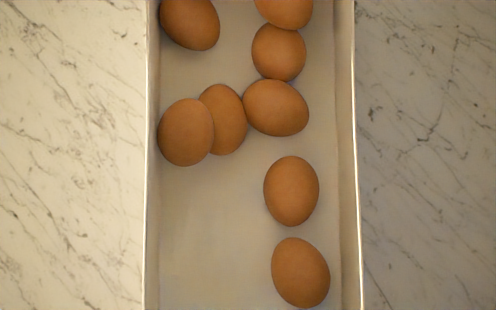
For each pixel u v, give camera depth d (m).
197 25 1.156
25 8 1.206
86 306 1.143
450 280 1.152
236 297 1.140
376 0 1.211
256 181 1.164
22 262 1.152
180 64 1.188
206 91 1.147
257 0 1.147
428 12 1.209
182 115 1.097
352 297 1.049
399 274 1.153
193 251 1.149
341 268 1.145
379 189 1.170
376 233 1.161
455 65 1.198
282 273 1.107
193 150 1.104
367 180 1.172
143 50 1.198
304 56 1.158
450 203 1.168
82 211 1.163
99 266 1.152
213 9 1.168
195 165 1.166
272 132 1.146
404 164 1.176
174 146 1.102
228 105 1.136
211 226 1.154
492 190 1.171
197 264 1.146
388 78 1.194
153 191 1.071
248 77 1.186
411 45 1.202
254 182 1.163
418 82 1.193
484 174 1.174
